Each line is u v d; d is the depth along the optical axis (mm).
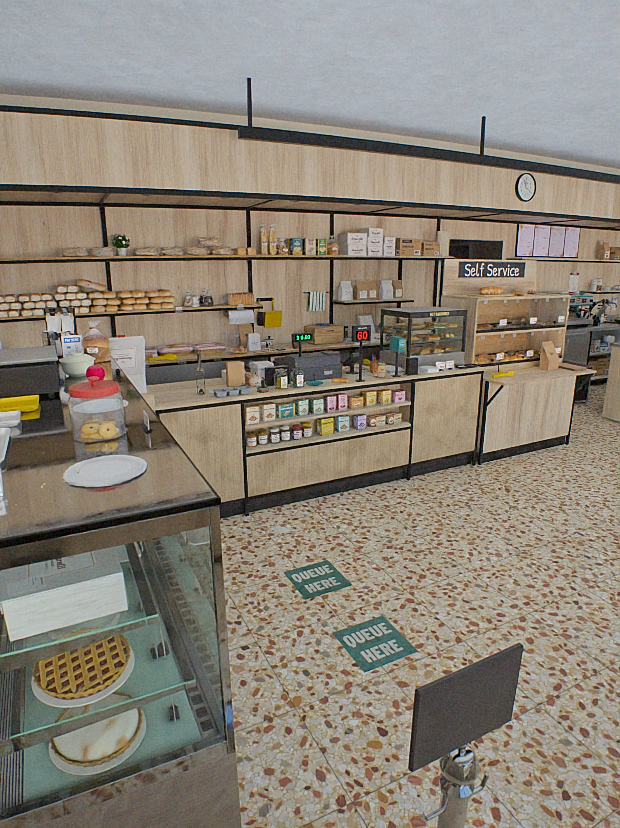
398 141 5936
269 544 3359
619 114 4898
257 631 2544
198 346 5148
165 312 4947
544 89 4270
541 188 6021
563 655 2337
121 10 2891
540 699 2094
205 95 4464
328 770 1808
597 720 1977
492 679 815
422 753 783
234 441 3556
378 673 2264
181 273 5225
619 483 4213
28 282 4641
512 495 4030
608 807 1630
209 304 5147
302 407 3809
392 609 2700
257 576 3008
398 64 3790
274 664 2325
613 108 4717
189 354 5175
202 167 4323
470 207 5629
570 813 1619
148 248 4776
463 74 3975
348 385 3832
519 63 3720
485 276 4968
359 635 2507
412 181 5237
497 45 3414
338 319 6147
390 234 6173
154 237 5026
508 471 4505
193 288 5316
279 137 4262
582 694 2109
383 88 4327
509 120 5241
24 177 3779
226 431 3512
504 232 6939
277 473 3769
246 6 2895
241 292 5287
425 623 2586
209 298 5140
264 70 3904
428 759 795
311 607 2725
